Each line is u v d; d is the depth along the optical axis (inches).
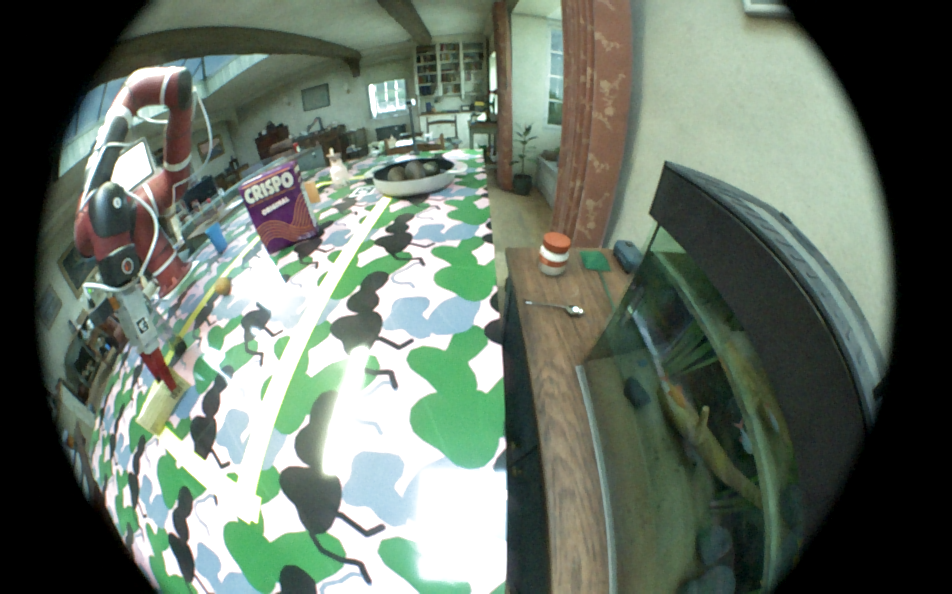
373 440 9.52
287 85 142.28
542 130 99.98
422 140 90.31
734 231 3.88
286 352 12.84
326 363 12.44
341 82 153.48
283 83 139.12
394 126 187.14
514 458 23.41
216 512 4.65
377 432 9.81
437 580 4.96
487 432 9.84
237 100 124.42
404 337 13.77
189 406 8.75
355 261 19.31
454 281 17.05
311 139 174.58
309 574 4.14
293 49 66.05
